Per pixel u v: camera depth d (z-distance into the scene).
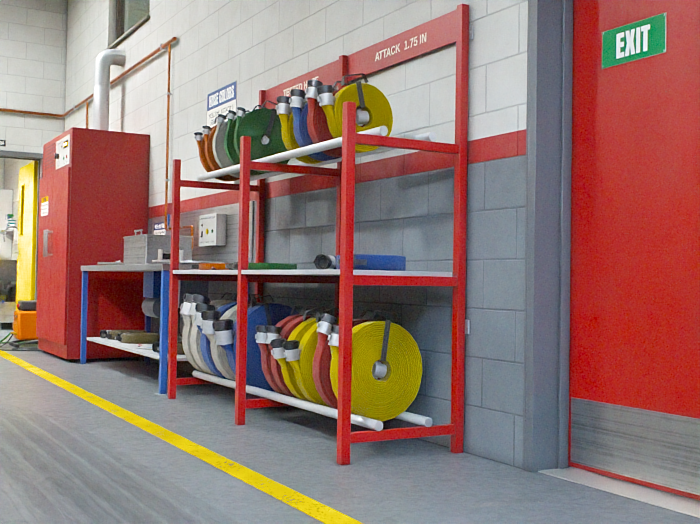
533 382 3.387
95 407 4.865
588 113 3.412
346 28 4.738
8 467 3.314
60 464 3.382
